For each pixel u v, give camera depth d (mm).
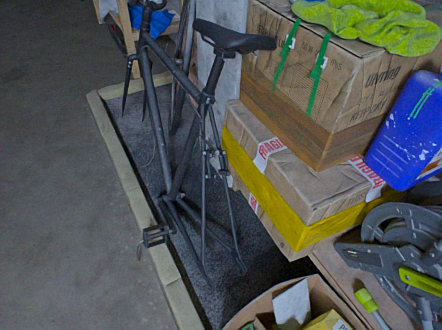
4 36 2283
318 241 815
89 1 2791
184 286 958
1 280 1032
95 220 1199
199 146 1460
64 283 1028
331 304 826
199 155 1419
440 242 552
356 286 802
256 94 799
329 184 691
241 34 617
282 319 830
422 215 595
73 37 2287
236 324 801
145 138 1494
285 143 760
